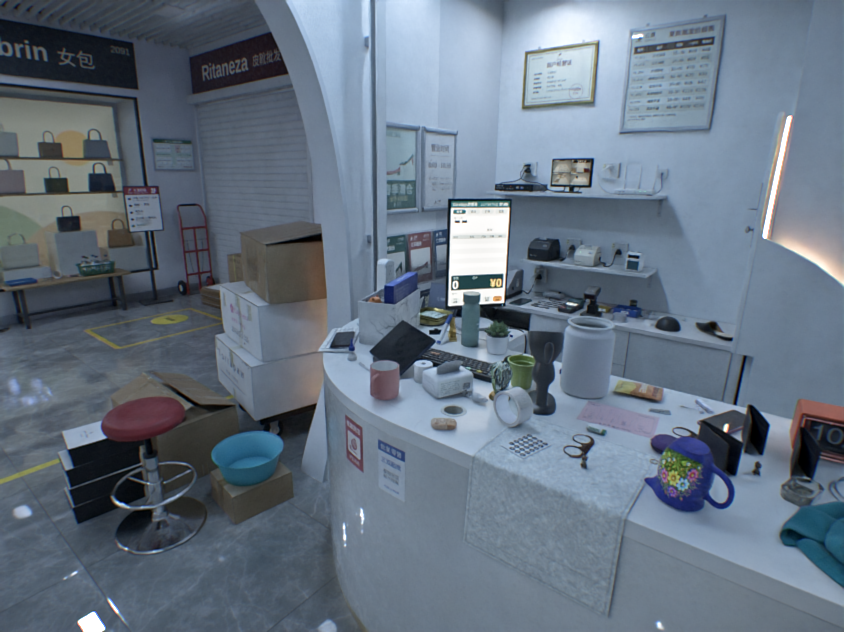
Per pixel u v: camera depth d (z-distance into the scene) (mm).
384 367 1440
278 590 1821
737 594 804
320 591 1819
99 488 2181
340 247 2347
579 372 1388
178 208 6086
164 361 4083
